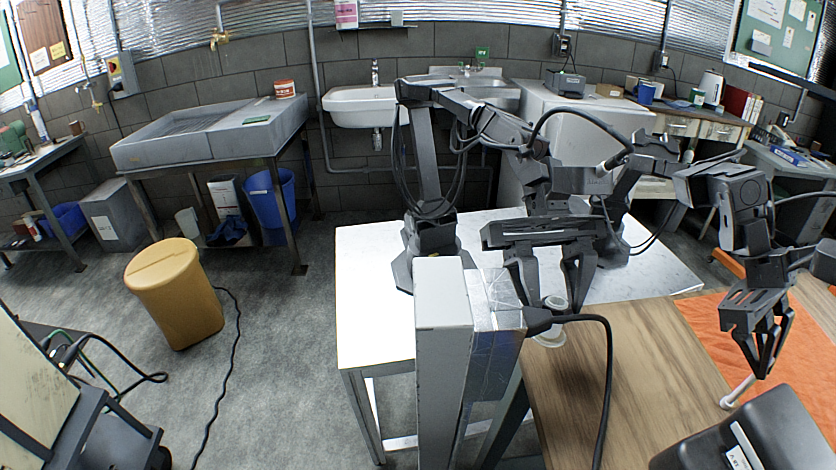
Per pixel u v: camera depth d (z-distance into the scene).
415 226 0.720
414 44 1.677
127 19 1.406
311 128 1.933
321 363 1.309
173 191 2.119
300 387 1.213
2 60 1.300
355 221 2.174
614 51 1.673
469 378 0.305
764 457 0.155
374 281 0.795
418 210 0.717
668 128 1.481
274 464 0.953
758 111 1.540
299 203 2.057
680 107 1.399
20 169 1.240
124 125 1.794
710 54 1.618
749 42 1.510
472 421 1.100
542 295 0.744
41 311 1.407
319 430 1.070
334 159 2.058
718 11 1.442
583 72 1.759
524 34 1.643
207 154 1.333
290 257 1.879
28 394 0.474
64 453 0.507
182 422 1.035
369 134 1.974
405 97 0.628
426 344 0.261
